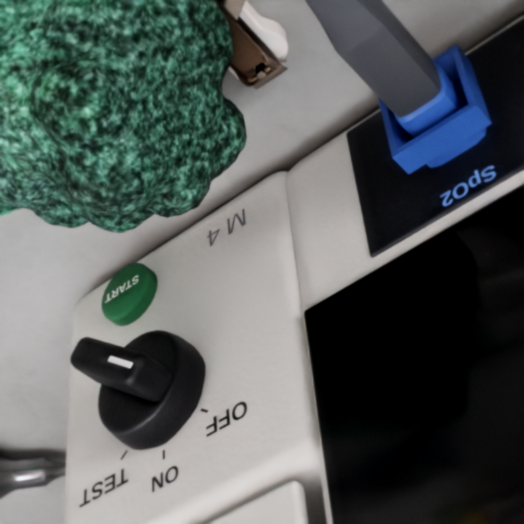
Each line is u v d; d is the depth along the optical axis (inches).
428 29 12.79
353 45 10.68
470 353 10.19
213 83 11.35
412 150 11.42
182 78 10.97
